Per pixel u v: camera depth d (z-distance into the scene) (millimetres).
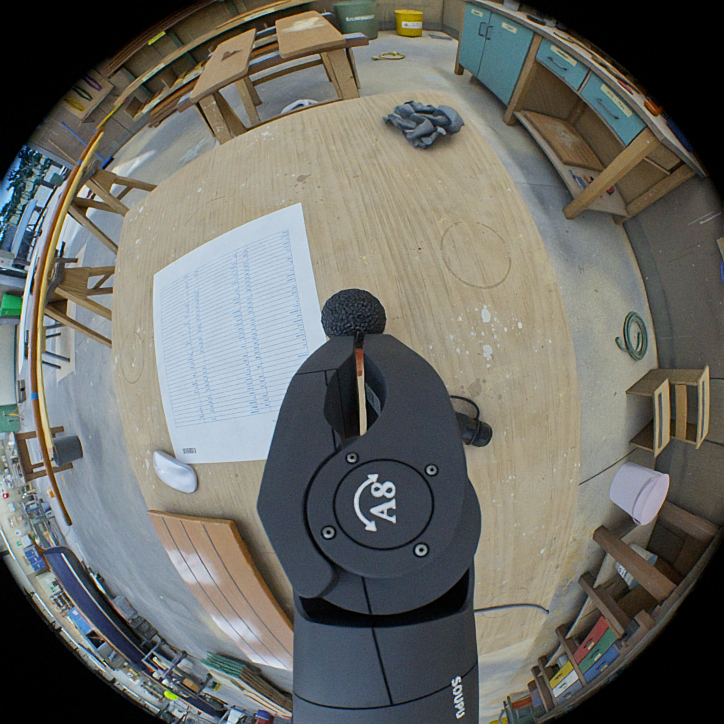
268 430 321
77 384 1389
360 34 307
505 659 910
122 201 1313
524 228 273
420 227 293
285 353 316
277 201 317
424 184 290
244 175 326
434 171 288
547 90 496
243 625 304
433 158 287
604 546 729
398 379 99
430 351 295
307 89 1070
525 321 278
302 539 54
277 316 317
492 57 492
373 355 117
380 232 300
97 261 1342
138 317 356
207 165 338
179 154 1213
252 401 323
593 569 850
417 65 955
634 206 596
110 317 952
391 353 118
